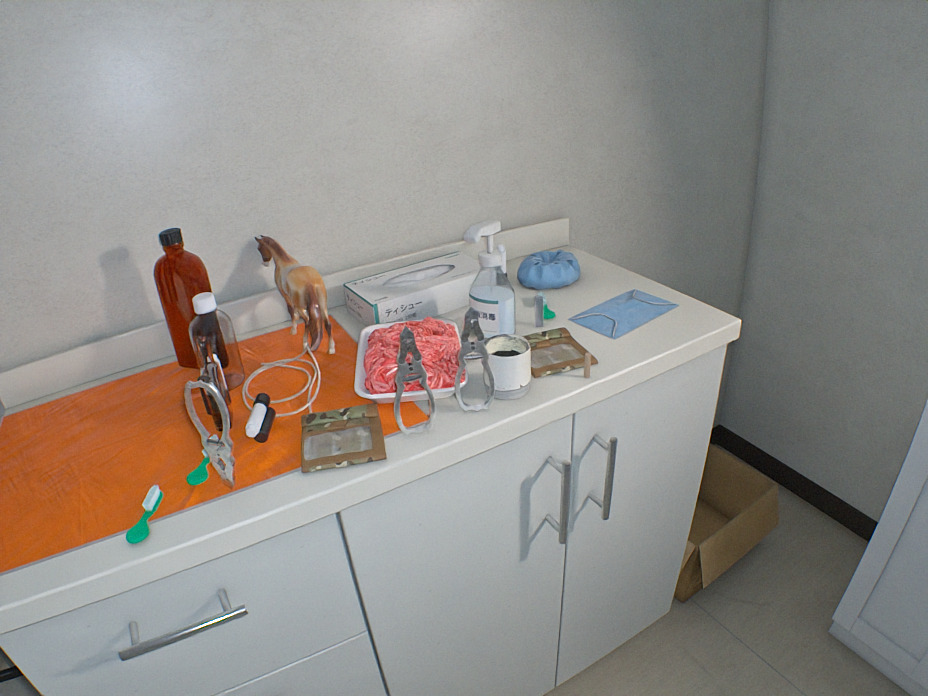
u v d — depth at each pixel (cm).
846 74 122.0
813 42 126.3
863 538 153.1
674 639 133.2
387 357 78.4
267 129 86.1
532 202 118.4
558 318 94.5
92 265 79.4
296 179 91.9
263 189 89.6
